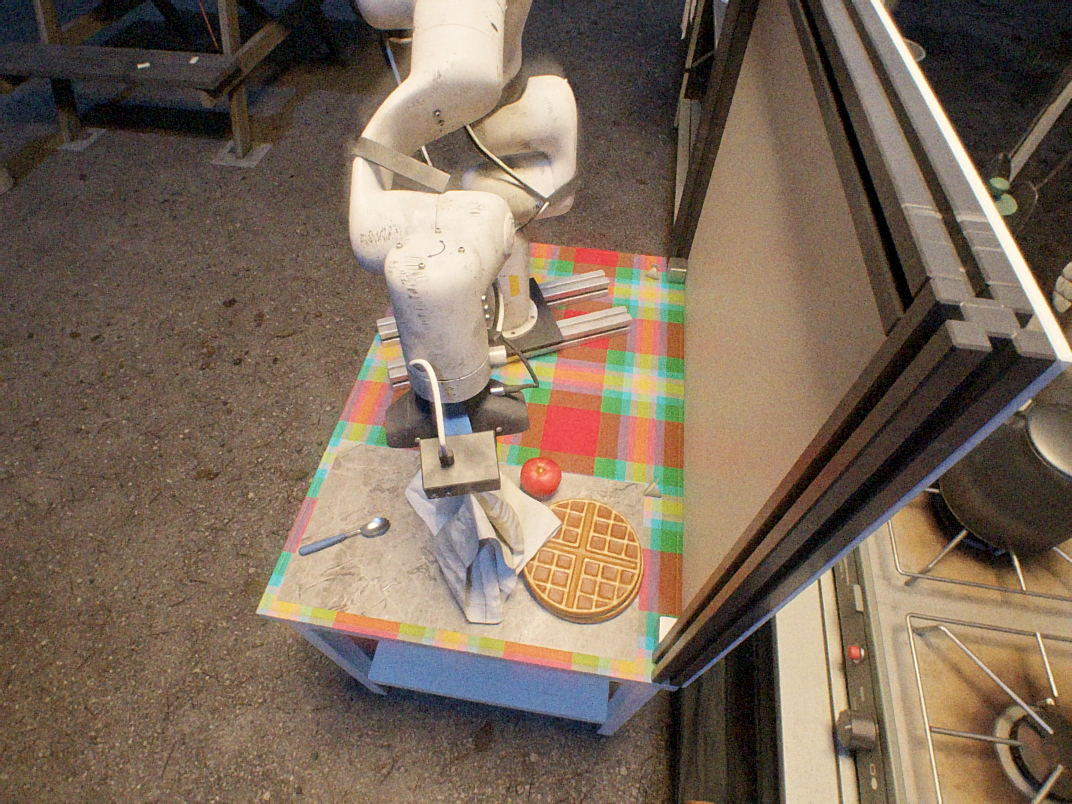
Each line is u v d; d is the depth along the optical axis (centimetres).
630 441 98.1
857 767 62.9
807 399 45.7
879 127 30.9
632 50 353.6
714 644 57.4
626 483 93.2
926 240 25.1
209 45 356.0
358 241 47.8
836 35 38.3
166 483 172.4
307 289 223.2
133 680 139.5
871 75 34.7
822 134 49.8
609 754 131.8
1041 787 52.2
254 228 245.0
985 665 58.3
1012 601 66.6
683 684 74.0
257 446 180.2
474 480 48.2
